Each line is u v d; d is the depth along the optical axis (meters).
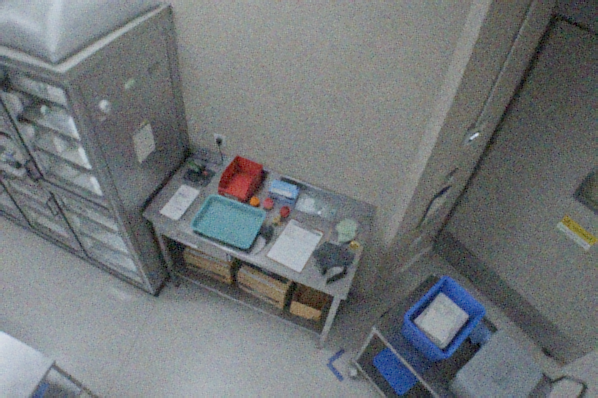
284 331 2.808
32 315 2.665
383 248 2.564
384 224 2.429
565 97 1.990
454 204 3.055
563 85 1.972
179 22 1.966
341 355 2.715
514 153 2.399
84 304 2.778
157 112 2.128
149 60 1.901
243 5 1.769
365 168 2.178
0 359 1.679
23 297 2.750
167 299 2.889
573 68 1.893
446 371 1.912
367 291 2.970
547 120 2.129
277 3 1.702
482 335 2.003
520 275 2.735
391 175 2.140
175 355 2.604
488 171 2.623
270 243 2.204
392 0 1.507
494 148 2.508
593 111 1.897
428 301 2.103
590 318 2.378
